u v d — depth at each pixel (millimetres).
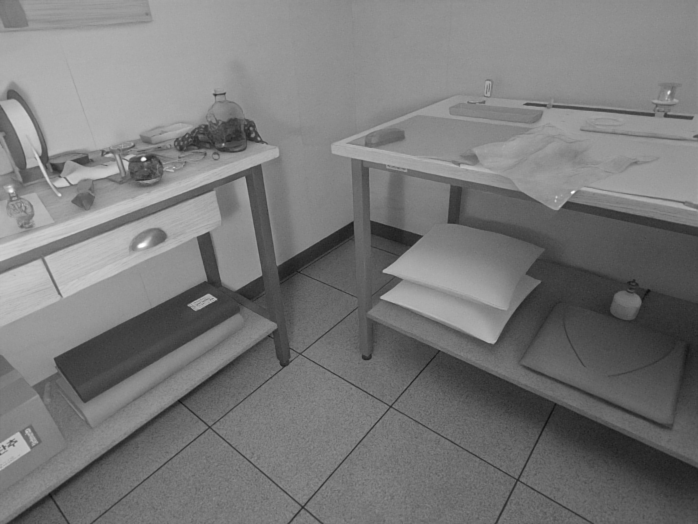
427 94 2016
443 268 1406
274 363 1724
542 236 1950
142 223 1078
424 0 1844
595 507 1182
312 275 2264
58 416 1275
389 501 1227
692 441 1072
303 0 1841
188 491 1285
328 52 2039
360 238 1435
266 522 1196
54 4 1184
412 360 1696
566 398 1205
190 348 1409
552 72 1652
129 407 1289
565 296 1601
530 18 1624
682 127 1232
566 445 1346
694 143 1108
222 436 1444
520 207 1959
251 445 1408
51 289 959
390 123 1455
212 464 1357
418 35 1925
